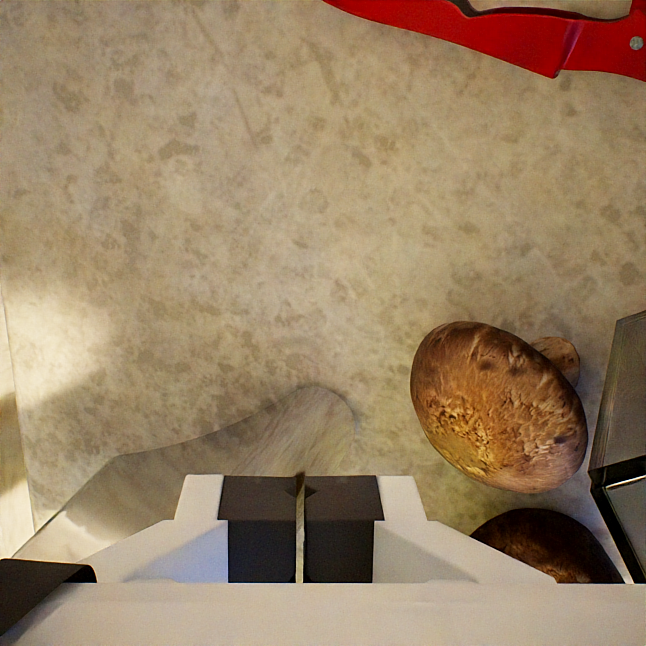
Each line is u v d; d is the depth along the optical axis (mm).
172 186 285
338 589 89
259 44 262
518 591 89
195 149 279
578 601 86
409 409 288
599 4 233
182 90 273
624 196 247
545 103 245
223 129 274
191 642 79
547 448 242
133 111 280
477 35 232
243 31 262
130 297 303
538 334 267
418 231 267
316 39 257
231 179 279
